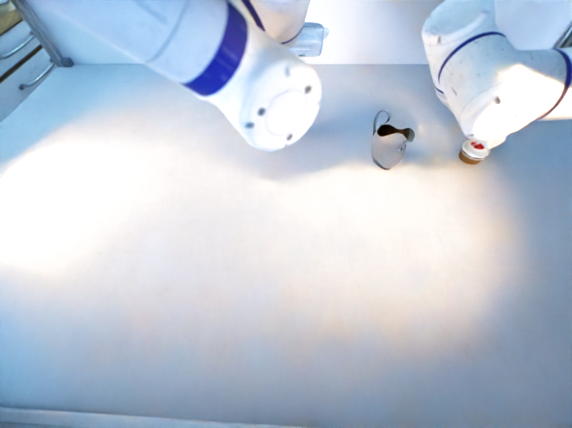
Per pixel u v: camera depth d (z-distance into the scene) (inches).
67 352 19.44
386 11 35.61
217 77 9.64
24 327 20.50
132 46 8.06
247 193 27.37
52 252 24.09
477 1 16.26
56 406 17.63
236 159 30.17
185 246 24.10
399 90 36.97
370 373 18.24
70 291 22.01
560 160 28.85
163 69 9.10
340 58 40.73
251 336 19.74
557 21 35.57
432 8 35.10
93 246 24.33
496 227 24.40
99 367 18.85
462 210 25.54
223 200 26.93
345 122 33.37
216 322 20.36
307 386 17.91
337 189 27.37
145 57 8.53
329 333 19.72
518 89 13.65
